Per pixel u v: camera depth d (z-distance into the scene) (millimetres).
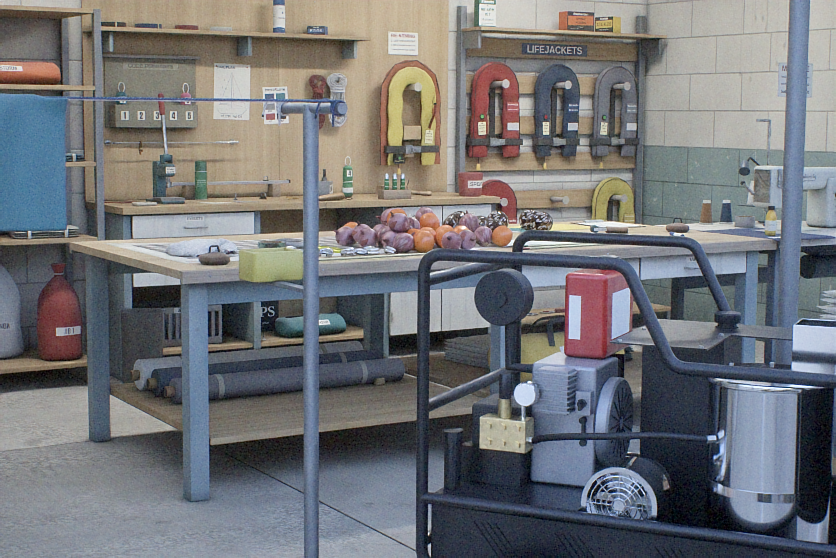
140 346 6764
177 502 4821
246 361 5707
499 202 7944
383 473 5232
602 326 3637
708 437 3265
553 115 8746
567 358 3670
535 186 8775
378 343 6320
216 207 7062
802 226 6715
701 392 3602
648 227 6620
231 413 5235
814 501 3215
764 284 8329
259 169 7772
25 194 3076
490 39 8454
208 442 4835
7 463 5334
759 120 6884
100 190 6778
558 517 3363
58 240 6695
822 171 6572
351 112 8030
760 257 8344
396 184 7664
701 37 8669
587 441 3563
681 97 8852
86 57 7208
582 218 8991
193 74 7508
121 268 5685
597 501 3467
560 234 3958
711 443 3300
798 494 3193
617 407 3584
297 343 7424
